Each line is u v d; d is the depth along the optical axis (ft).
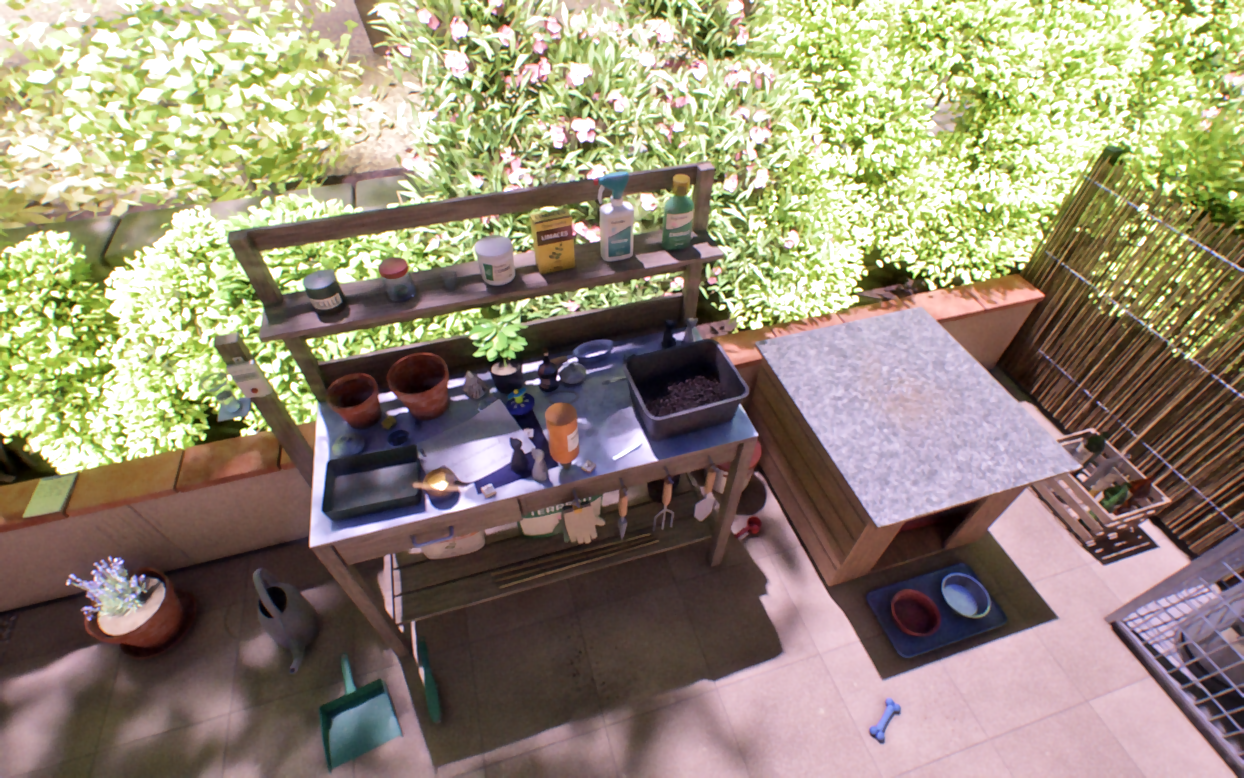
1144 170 8.774
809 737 6.396
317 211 7.528
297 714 6.533
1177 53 8.744
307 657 6.939
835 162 8.507
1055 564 7.749
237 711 6.555
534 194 5.157
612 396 6.043
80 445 7.955
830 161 7.866
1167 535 8.090
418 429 5.748
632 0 6.768
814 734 6.416
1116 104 9.066
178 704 6.598
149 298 6.783
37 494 6.506
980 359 9.813
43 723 6.468
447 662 6.906
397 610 6.663
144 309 6.915
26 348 6.823
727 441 5.659
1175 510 7.886
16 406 7.018
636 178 5.334
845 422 6.719
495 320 5.653
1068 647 7.040
